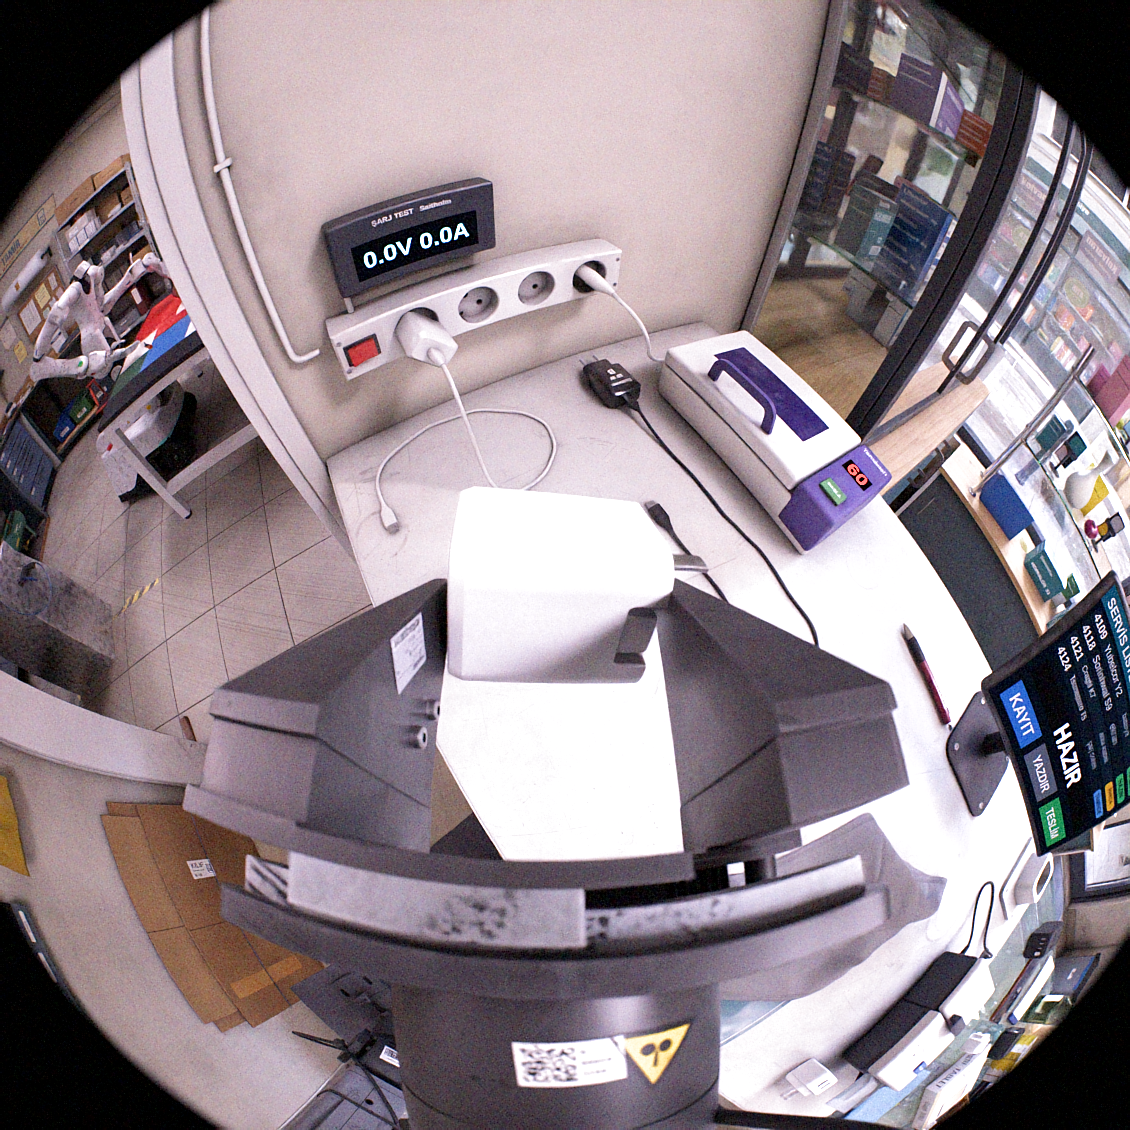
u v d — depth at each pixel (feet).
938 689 1.089
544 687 1.114
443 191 0.780
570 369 1.639
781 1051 0.557
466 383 1.534
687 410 1.477
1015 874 0.693
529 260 1.125
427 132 0.648
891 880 0.801
